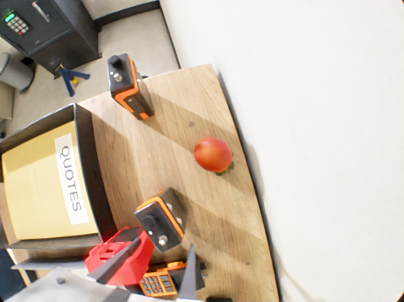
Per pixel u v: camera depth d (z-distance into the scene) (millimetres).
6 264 628
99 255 154
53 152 270
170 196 235
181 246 279
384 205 69
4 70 701
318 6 77
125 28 1142
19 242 226
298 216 192
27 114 997
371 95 68
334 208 124
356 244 95
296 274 213
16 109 991
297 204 191
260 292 273
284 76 152
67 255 255
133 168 291
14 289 571
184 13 459
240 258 282
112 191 283
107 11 1015
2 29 402
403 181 55
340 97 94
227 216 291
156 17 1172
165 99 310
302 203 179
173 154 298
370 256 78
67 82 949
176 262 259
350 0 52
